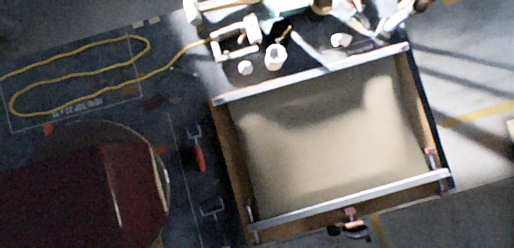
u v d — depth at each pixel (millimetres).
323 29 776
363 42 771
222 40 781
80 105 783
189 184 764
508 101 1596
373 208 729
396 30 770
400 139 707
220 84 776
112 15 1682
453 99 1605
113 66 776
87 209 469
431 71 1616
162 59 783
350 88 720
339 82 719
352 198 691
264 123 724
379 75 718
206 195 762
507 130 1588
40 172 476
